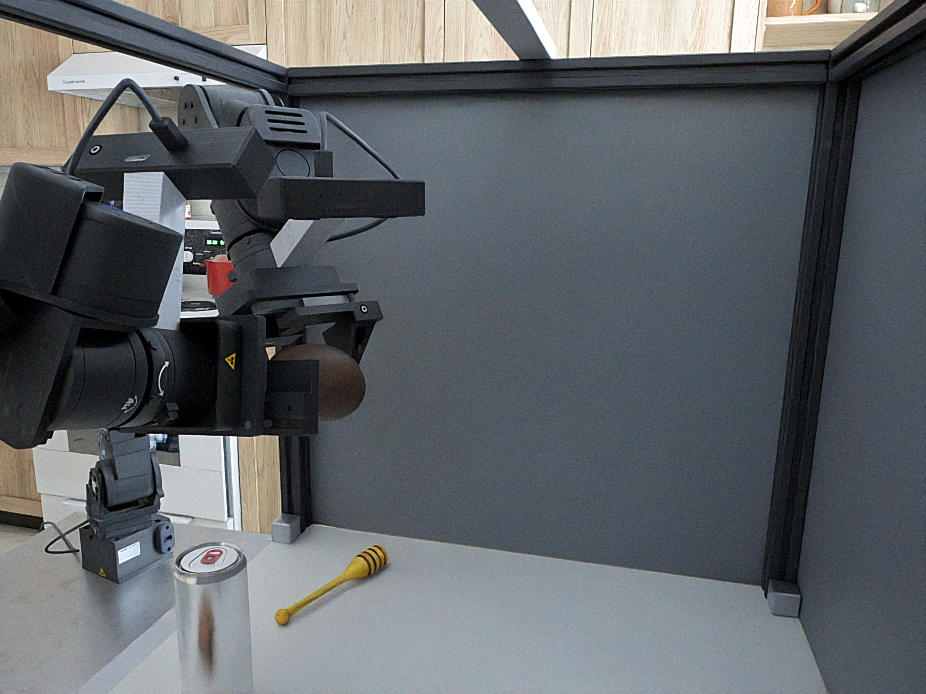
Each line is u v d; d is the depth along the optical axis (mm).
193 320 395
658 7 1949
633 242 772
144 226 321
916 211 513
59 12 486
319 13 2212
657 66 704
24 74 2553
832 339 701
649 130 745
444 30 2120
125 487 992
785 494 756
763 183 728
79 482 2385
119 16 542
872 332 588
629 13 1972
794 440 742
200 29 2324
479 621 736
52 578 1035
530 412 840
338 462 920
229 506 2285
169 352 372
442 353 853
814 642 691
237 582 559
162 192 375
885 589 522
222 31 2304
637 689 637
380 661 670
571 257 792
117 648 878
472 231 814
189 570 550
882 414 553
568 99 759
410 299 850
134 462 1001
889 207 568
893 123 572
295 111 522
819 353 719
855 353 628
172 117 2767
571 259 792
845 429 641
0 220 302
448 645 695
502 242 808
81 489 2389
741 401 777
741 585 813
